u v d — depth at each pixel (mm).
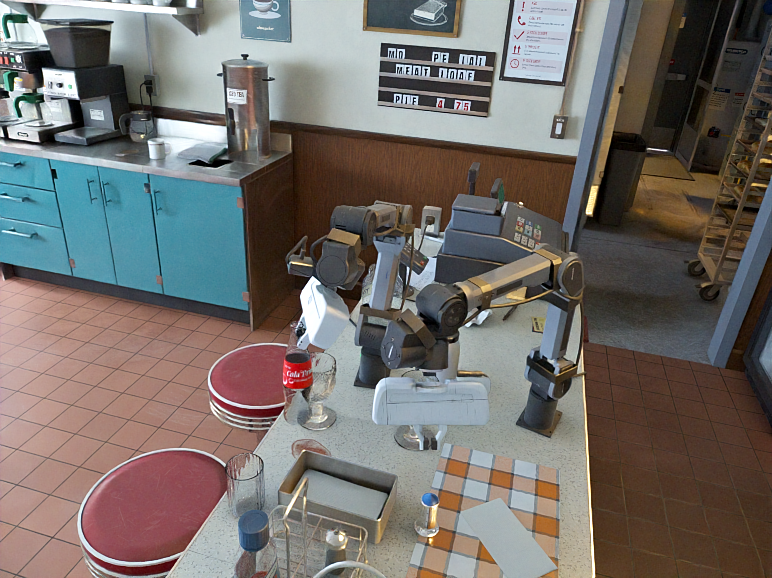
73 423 2522
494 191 1941
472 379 992
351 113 3211
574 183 3034
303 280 3748
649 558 2075
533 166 3067
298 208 3552
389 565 953
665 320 3707
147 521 1299
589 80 2823
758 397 2925
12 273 3701
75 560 1931
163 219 3095
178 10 2980
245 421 1712
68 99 3319
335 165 3367
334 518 988
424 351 944
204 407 2671
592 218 5449
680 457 2561
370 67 3079
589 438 2638
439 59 2955
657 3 4910
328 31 3059
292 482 1069
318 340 998
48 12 3450
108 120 3350
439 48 2938
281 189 3320
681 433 2709
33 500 2140
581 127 2922
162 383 2812
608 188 5160
